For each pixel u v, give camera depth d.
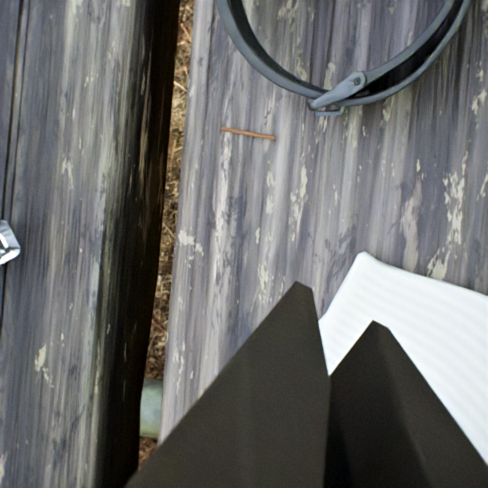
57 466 0.281
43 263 0.283
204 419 0.053
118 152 0.280
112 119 0.279
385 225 0.259
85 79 0.281
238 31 0.241
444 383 0.248
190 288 0.273
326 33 0.264
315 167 0.264
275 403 0.059
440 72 0.256
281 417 0.058
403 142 0.258
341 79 0.263
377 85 0.260
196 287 0.272
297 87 0.241
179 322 0.273
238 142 0.270
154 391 1.024
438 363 0.248
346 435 0.074
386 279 0.252
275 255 0.267
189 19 1.074
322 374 0.066
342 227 0.262
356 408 0.075
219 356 0.270
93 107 0.280
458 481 0.062
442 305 0.248
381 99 0.238
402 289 0.251
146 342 0.308
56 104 0.283
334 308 0.255
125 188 0.282
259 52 0.249
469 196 0.254
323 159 0.264
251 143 0.269
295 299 0.075
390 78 0.259
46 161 0.284
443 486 0.061
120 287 0.284
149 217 0.299
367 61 0.261
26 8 0.286
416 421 0.067
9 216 0.286
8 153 0.287
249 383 0.059
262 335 0.066
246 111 0.269
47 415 0.282
